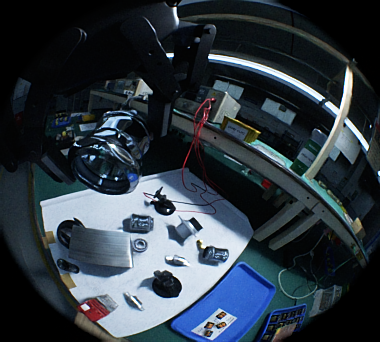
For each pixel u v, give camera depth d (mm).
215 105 461
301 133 3704
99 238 169
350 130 324
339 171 2898
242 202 697
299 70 766
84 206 309
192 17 324
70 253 110
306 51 608
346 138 373
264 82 3602
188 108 530
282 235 417
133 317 96
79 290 91
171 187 560
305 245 494
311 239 555
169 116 95
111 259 148
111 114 79
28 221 351
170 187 558
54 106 2114
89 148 50
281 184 359
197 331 95
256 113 4526
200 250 346
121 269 213
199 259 317
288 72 504
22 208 355
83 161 75
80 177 70
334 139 305
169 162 795
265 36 893
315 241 542
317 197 283
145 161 713
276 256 407
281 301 179
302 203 326
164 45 1575
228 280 287
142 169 643
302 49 634
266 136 4651
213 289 236
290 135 3770
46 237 142
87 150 50
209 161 1015
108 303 91
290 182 339
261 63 575
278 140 4407
